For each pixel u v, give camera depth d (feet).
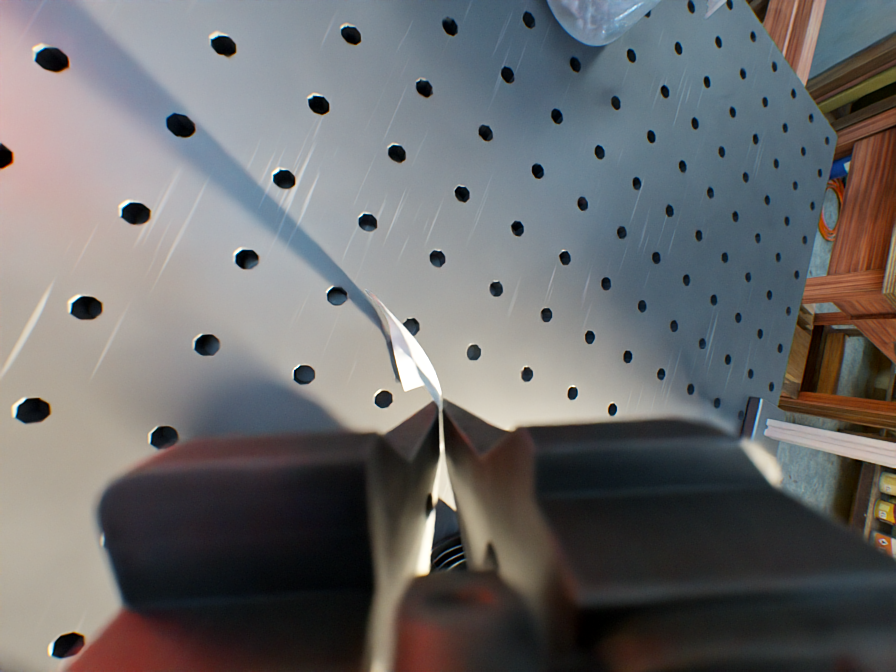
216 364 0.515
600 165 0.830
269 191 0.539
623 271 0.871
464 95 0.676
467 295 0.688
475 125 0.687
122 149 0.466
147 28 0.474
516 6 0.721
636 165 0.882
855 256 2.686
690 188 0.976
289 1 0.545
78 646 0.470
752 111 1.098
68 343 0.448
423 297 0.650
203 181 0.504
